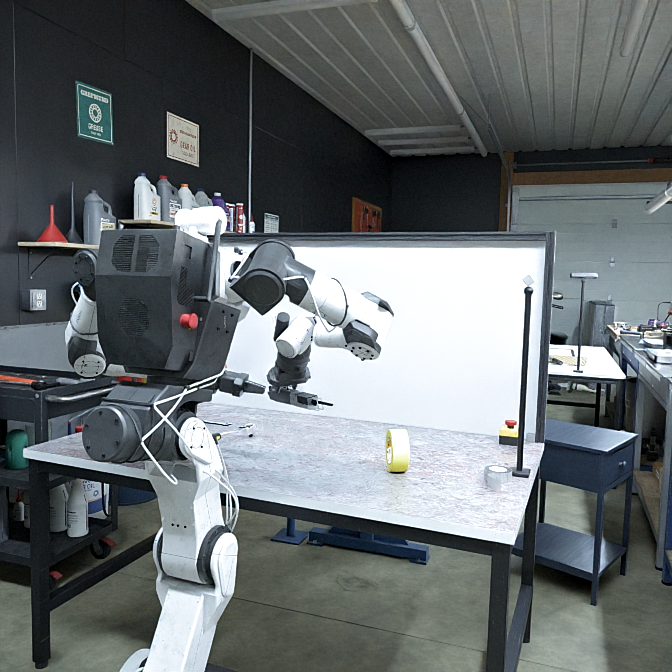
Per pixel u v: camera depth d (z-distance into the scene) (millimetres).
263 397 2669
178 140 4386
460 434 2316
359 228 8351
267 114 5667
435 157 9630
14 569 2737
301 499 1623
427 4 4352
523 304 2234
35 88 3189
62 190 3398
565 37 4878
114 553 2916
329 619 2399
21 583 2617
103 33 3631
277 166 5922
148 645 2204
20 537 2752
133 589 2590
